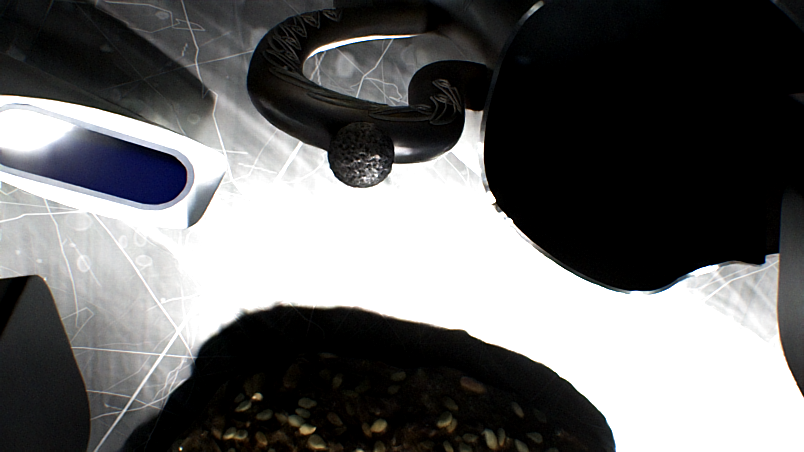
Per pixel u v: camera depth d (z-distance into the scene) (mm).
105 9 228
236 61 234
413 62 236
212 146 242
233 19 230
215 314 260
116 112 216
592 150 238
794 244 111
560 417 266
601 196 233
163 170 225
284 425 245
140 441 274
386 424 247
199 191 231
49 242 249
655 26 227
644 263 193
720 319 268
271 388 251
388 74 237
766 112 207
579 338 268
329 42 182
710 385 276
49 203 245
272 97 149
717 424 281
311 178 246
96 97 217
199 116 239
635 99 233
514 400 262
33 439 108
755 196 192
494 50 175
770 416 281
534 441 256
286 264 255
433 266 257
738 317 268
